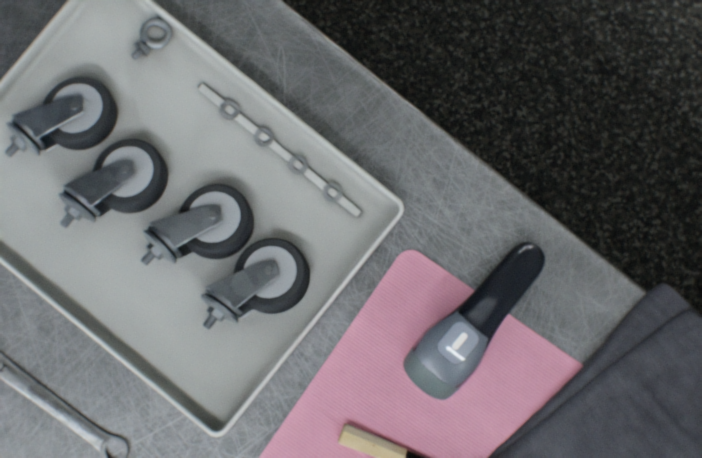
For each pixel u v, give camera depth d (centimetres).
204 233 163.7
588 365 164.9
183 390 166.0
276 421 166.0
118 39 169.8
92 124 164.5
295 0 261.4
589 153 258.6
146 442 165.8
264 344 166.4
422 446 165.4
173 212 167.9
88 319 166.7
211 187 165.4
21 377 165.9
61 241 167.6
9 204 168.0
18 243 167.6
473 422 165.7
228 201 164.6
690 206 257.7
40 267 167.3
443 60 260.3
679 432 164.6
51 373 166.6
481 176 168.5
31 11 170.5
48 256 167.4
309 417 165.8
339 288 163.9
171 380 166.1
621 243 257.1
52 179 168.3
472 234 167.9
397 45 260.6
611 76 259.9
